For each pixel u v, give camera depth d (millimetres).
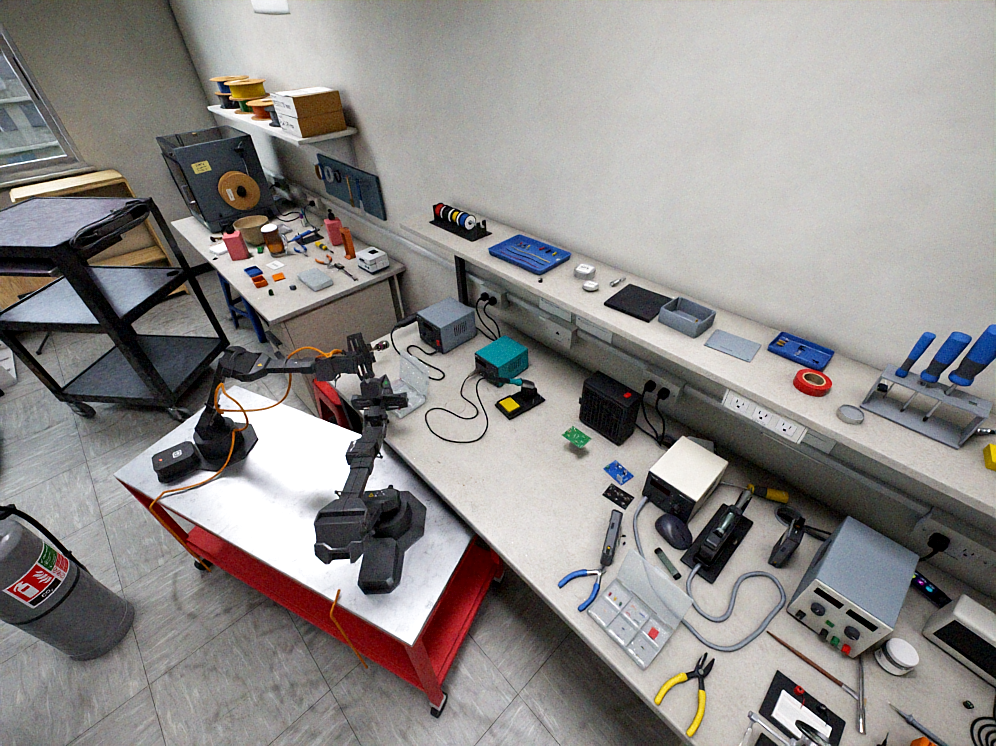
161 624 1675
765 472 1237
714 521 1119
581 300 1163
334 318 2133
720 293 1100
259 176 2649
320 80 2018
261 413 1626
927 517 964
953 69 668
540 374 1582
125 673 1555
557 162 1274
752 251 999
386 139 1852
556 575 1035
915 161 743
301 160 2590
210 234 2631
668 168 1050
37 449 2361
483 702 1462
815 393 864
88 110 2951
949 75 673
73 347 3065
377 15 1539
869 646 843
